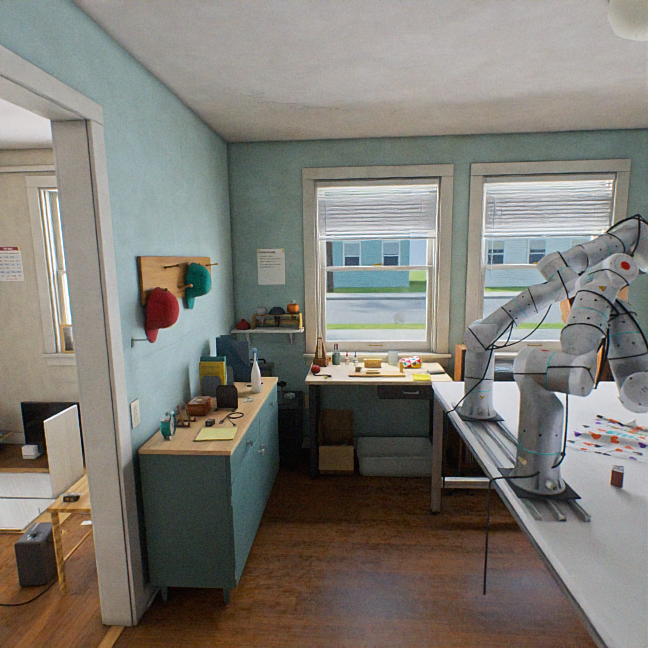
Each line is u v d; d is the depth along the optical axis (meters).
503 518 2.637
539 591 2.059
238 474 2.005
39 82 1.315
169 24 1.657
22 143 3.276
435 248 3.383
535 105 2.607
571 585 1.004
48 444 2.839
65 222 1.635
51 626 1.900
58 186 1.621
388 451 3.486
